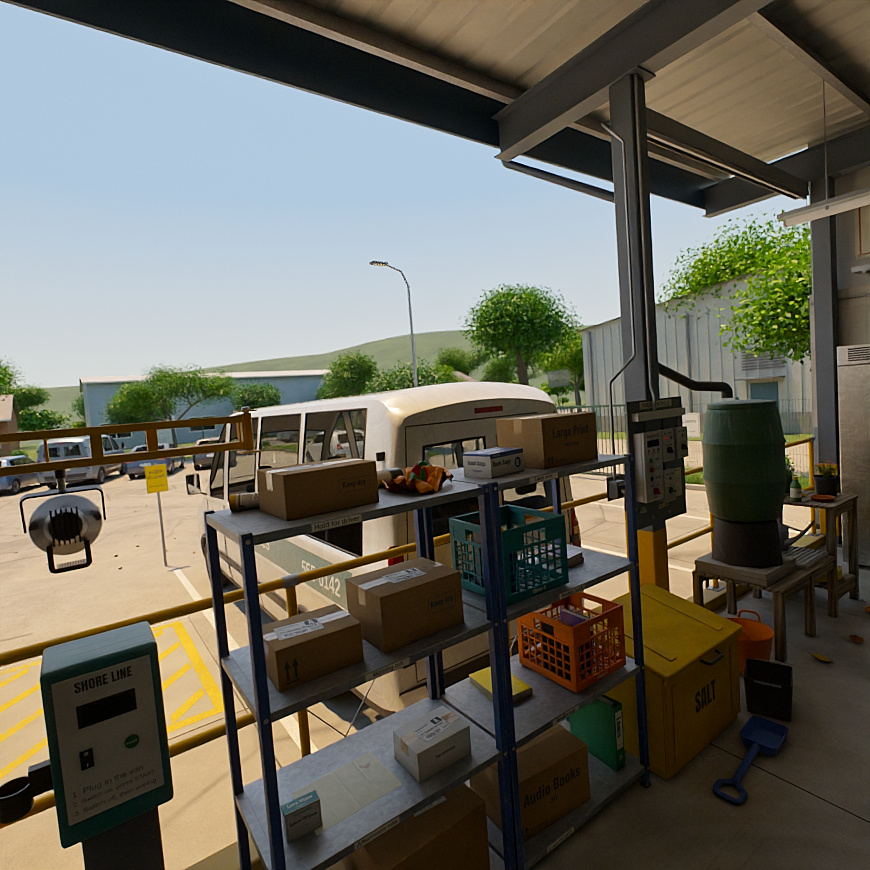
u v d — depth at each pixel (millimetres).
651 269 3261
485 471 1897
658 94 4265
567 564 2024
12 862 2939
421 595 1657
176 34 2786
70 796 1290
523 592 1893
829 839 1971
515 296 32103
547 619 2167
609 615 2187
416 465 1803
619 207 3260
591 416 2167
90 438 1491
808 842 1965
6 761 3845
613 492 2963
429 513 2107
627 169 3190
